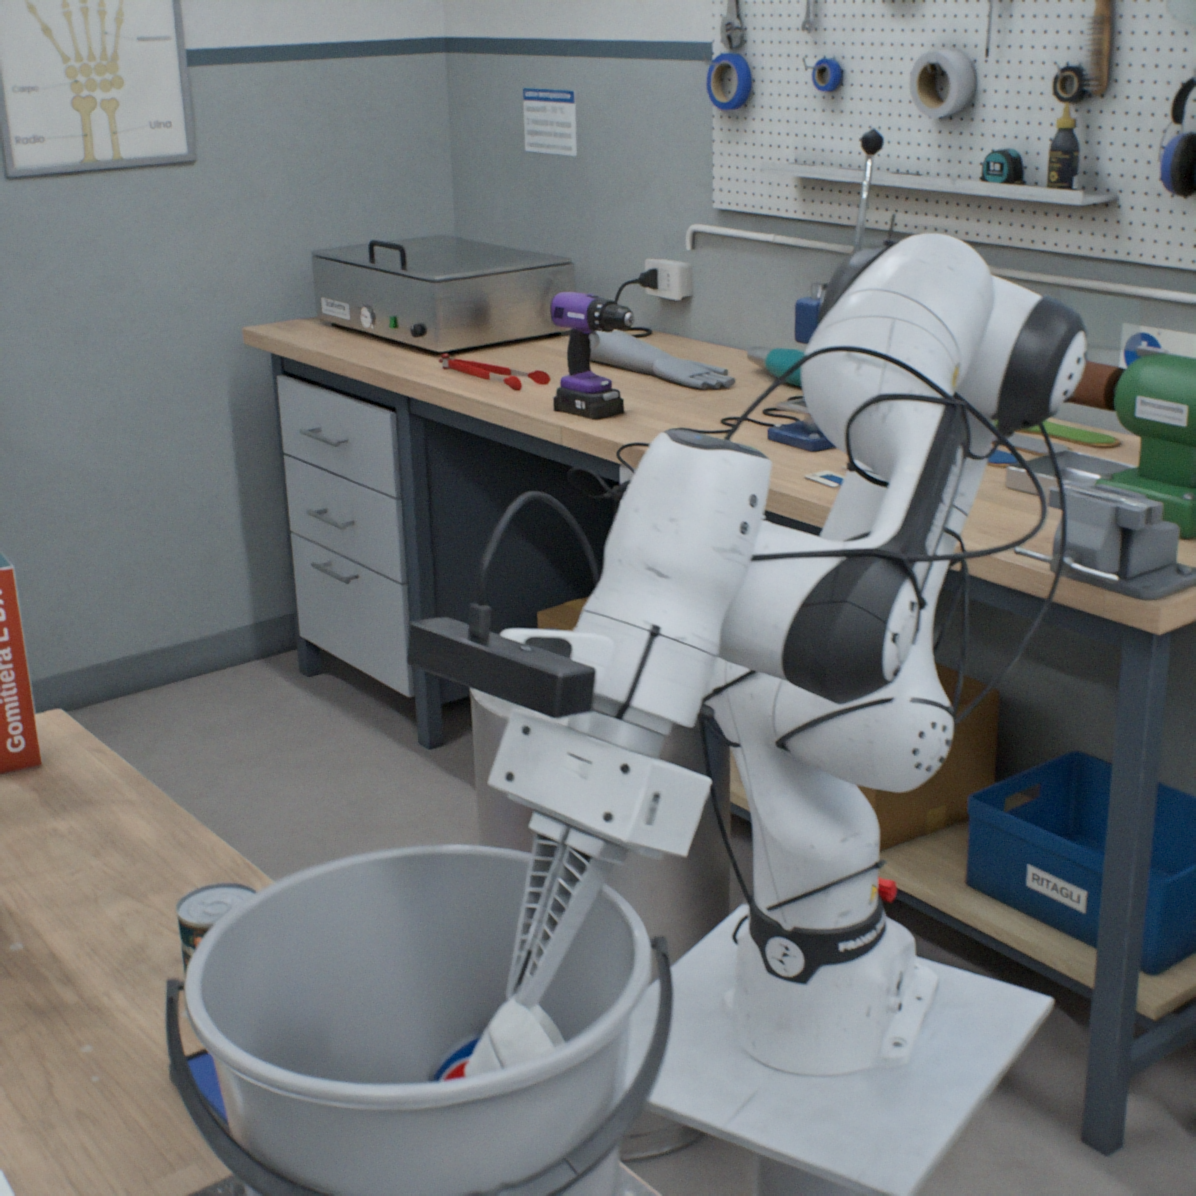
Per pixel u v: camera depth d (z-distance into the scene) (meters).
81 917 1.579
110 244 4.037
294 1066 1.150
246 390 4.347
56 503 4.119
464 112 4.438
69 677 4.243
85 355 4.069
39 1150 1.263
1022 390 1.351
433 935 1.182
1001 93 3.058
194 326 4.218
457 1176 0.952
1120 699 2.361
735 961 1.717
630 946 1.065
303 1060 1.156
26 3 3.778
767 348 3.518
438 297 3.721
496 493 3.936
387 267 3.856
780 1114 1.485
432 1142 0.938
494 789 2.472
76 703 4.272
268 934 1.120
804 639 1.070
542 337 3.960
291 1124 0.952
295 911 1.136
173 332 4.188
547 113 4.155
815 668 1.073
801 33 3.409
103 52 3.907
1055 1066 2.793
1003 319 1.352
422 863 1.168
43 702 4.218
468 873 1.169
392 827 3.638
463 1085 0.918
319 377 4.021
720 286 3.803
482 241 4.507
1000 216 3.121
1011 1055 1.560
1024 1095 2.723
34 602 4.149
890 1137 1.453
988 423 1.325
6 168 3.838
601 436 3.098
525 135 4.247
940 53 3.077
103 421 4.138
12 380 3.978
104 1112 1.304
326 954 1.158
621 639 1.028
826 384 1.231
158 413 4.219
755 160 3.594
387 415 3.766
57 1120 1.296
